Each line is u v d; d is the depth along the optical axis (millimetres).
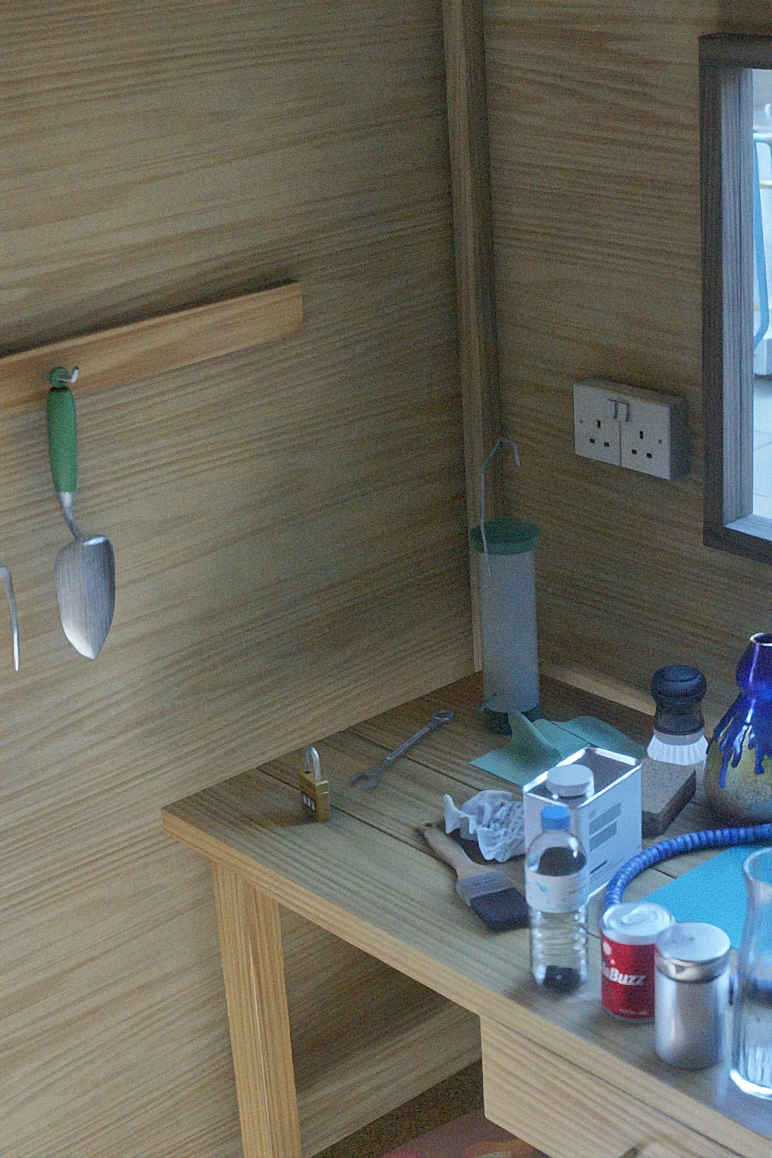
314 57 2171
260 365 2225
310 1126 2577
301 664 2373
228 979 2270
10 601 2001
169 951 2340
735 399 2138
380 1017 2617
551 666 2512
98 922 2257
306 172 2203
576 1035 1743
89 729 2185
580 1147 1789
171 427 2163
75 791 2192
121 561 2160
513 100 2279
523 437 2431
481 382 2415
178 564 2214
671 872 1997
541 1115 1821
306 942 2491
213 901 2369
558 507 2419
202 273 2141
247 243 2172
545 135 2257
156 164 2068
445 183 2345
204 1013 2402
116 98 2015
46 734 2147
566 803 1925
